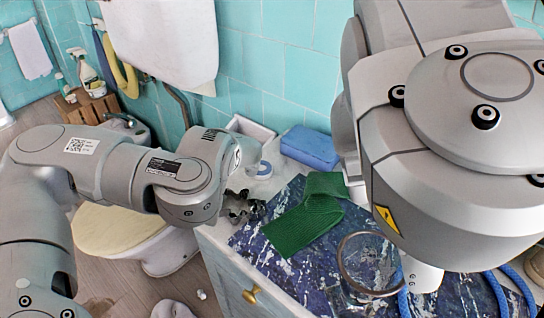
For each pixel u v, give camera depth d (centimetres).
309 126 72.9
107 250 87.6
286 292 41.8
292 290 42.0
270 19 63.7
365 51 8.6
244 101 86.2
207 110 104.2
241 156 30.6
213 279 74.2
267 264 45.4
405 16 7.2
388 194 6.1
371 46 7.8
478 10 6.6
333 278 43.4
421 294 40.7
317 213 52.4
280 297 41.6
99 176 21.3
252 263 45.5
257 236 49.6
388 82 6.5
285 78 70.0
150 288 120.6
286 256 46.0
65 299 12.9
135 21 72.1
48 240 15.7
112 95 162.0
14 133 217.8
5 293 11.4
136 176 21.3
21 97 250.9
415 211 5.4
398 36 7.2
